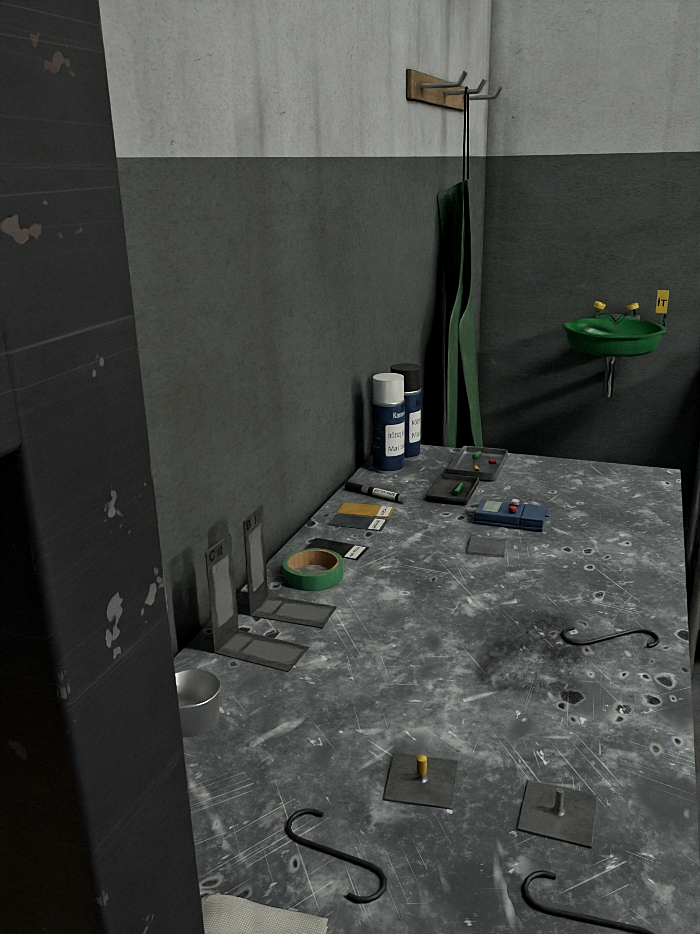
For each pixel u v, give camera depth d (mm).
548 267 2711
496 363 2882
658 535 1384
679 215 2525
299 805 819
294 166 1287
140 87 893
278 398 1320
